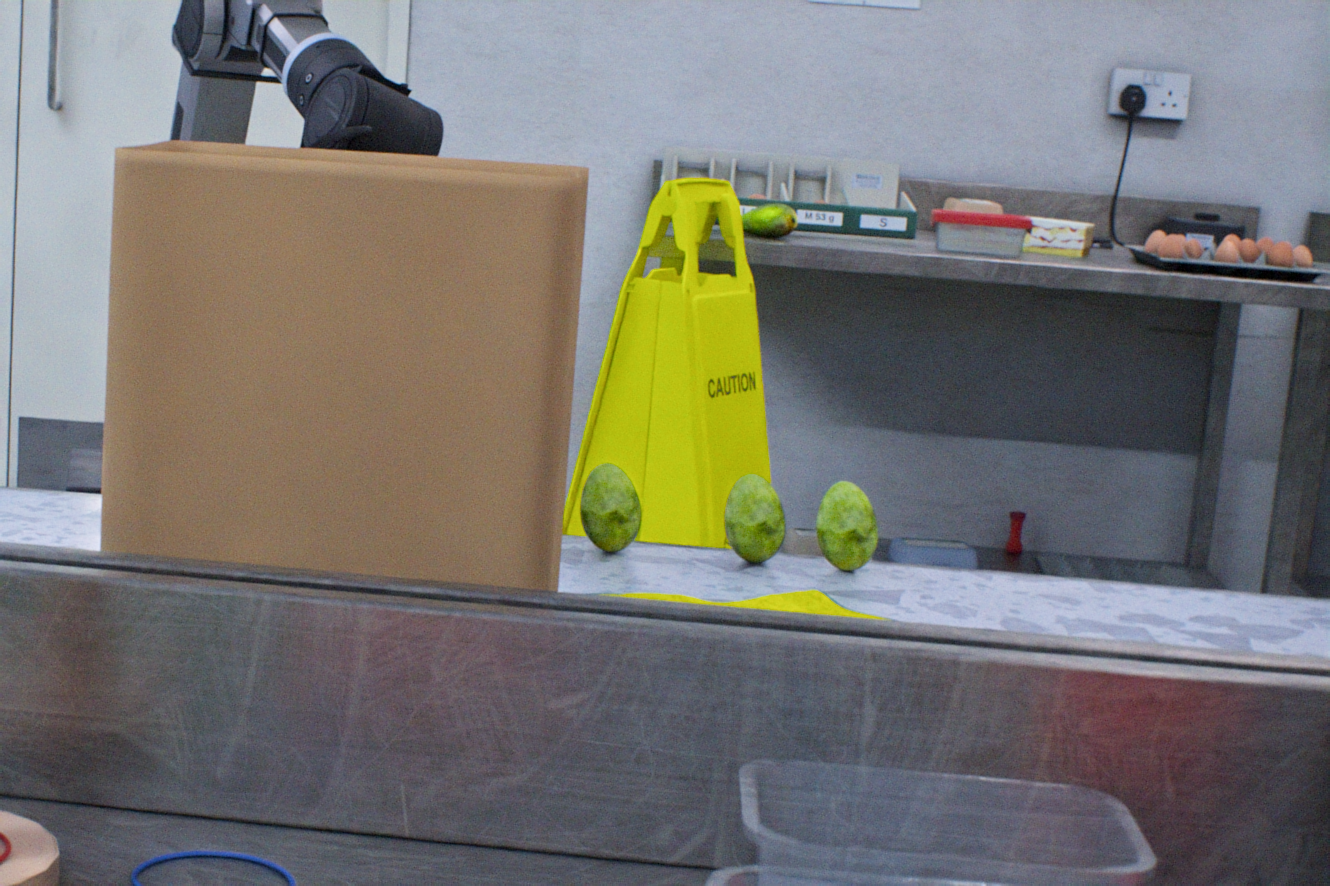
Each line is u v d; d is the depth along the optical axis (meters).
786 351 4.415
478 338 0.958
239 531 0.991
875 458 4.430
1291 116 4.183
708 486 3.388
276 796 0.911
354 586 0.924
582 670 0.882
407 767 0.900
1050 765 0.862
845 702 0.869
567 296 0.953
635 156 4.385
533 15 4.361
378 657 0.893
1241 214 4.205
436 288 0.956
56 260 4.746
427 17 4.392
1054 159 4.267
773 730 0.875
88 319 4.760
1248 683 0.844
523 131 4.408
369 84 1.360
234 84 1.652
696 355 3.373
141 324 0.978
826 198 4.239
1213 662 0.878
